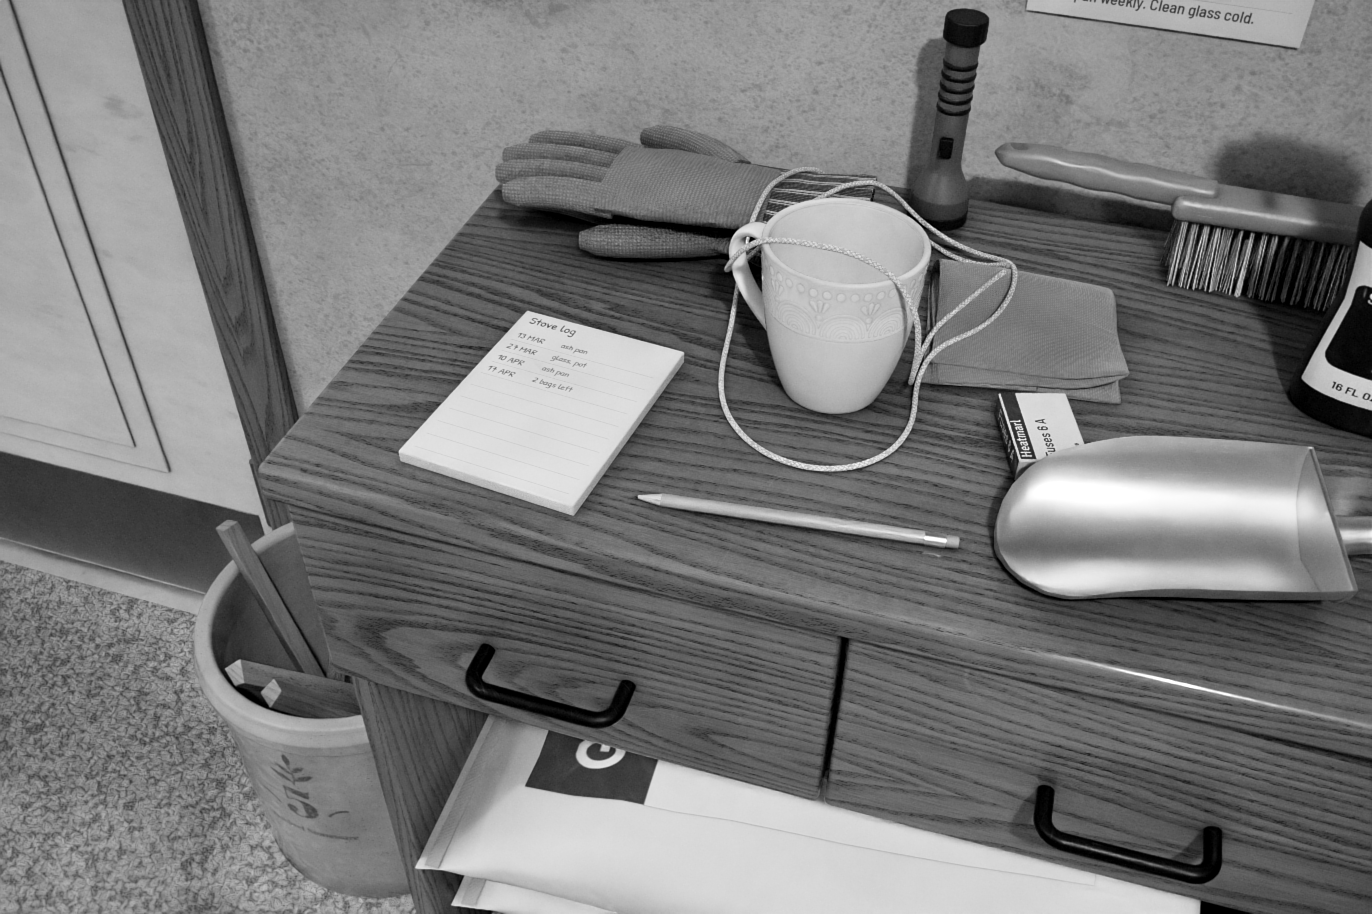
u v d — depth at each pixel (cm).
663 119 98.8
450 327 79.8
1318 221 79.7
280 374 129.5
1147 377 76.7
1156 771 64.6
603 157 85.9
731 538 65.9
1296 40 80.5
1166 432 72.8
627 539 65.7
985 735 66.9
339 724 113.0
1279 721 58.4
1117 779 66.0
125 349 136.7
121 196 122.5
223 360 130.7
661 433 72.2
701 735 74.6
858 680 67.1
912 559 64.8
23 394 147.0
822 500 68.1
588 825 95.7
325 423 72.6
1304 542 64.3
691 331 79.8
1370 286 67.6
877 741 69.9
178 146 113.5
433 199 110.7
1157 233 89.5
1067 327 78.5
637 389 74.0
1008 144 83.9
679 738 75.5
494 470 68.5
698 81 95.8
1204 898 70.3
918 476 69.7
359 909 132.9
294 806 123.1
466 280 83.9
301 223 117.2
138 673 156.4
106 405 143.4
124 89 113.7
